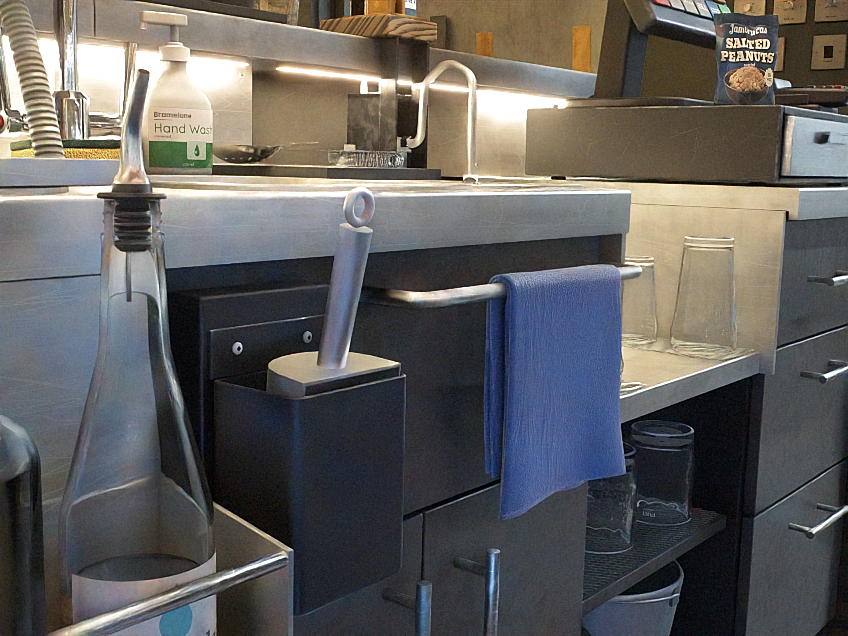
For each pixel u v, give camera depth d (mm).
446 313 865
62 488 566
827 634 1861
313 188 717
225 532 578
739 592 1502
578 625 1103
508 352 819
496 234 856
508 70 1709
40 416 551
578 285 885
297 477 595
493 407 833
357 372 625
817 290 1582
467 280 883
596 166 1595
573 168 1620
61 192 585
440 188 825
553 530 1041
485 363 833
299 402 588
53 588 561
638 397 1154
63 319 556
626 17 1702
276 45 1315
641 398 1160
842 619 1842
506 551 977
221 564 583
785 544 1594
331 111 1659
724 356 1370
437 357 862
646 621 1379
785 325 1490
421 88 1465
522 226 885
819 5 2719
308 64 1378
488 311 826
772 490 1523
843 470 1788
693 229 1470
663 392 1202
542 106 1871
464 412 900
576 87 1878
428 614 816
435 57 1561
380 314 801
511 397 821
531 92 1792
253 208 650
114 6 1129
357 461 630
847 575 1829
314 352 663
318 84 1630
